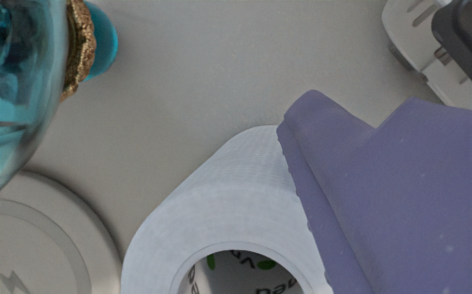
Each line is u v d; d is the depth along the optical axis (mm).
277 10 122
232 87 129
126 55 134
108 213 147
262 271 93
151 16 130
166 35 130
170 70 132
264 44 124
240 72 128
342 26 119
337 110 52
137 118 138
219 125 132
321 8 119
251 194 56
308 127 53
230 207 57
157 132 137
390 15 97
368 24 117
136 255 61
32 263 147
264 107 128
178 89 133
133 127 138
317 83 123
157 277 61
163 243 60
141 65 134
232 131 132
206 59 129
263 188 56
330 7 119
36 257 146
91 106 140
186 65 131
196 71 130
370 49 119
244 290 84
